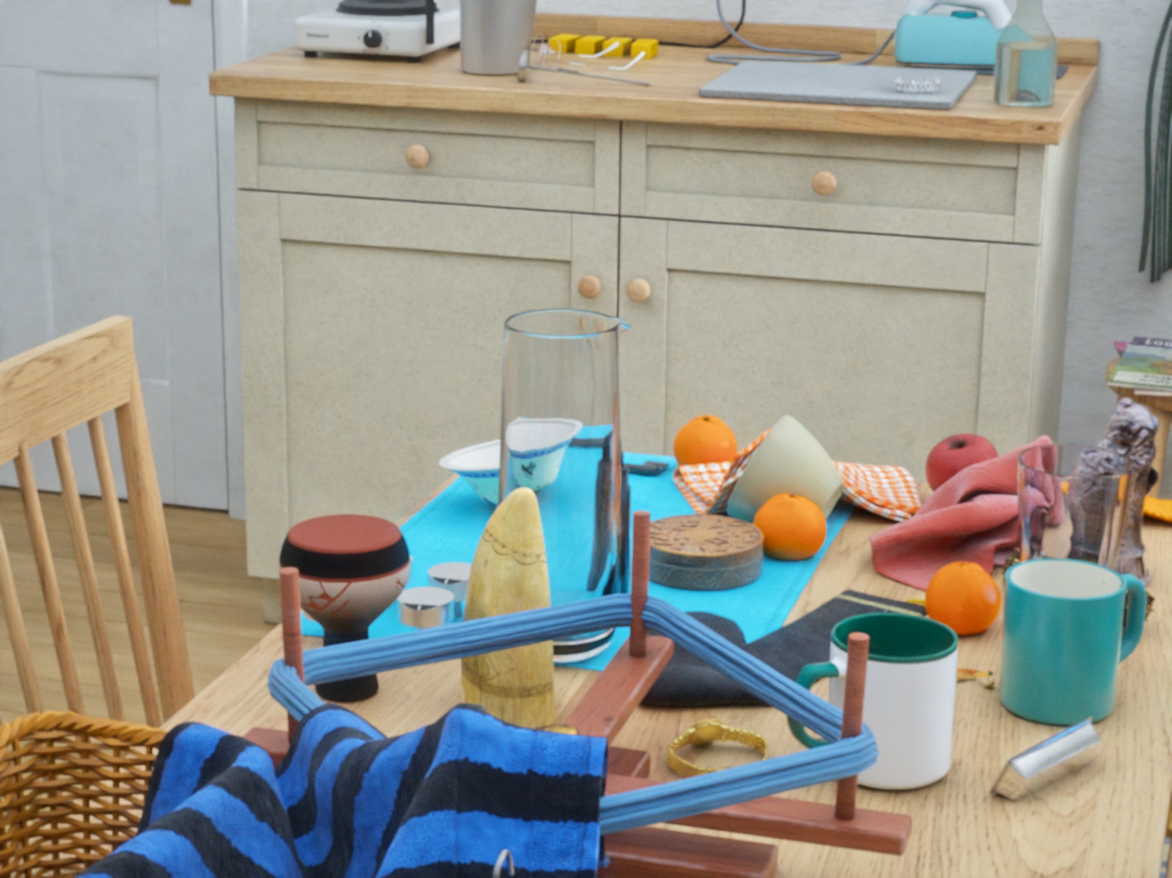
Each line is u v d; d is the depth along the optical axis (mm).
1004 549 2004
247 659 1754
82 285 4339
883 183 3325
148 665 2202
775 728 1646
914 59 3616
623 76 3525
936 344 3367
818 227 3361
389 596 1649
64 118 4257
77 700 2077
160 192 4247
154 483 2212
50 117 4269
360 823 1311
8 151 4304
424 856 1209
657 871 1416
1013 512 1956
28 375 2026
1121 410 1894
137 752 1390
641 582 1578
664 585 1907
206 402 4330
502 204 3484
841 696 1547
